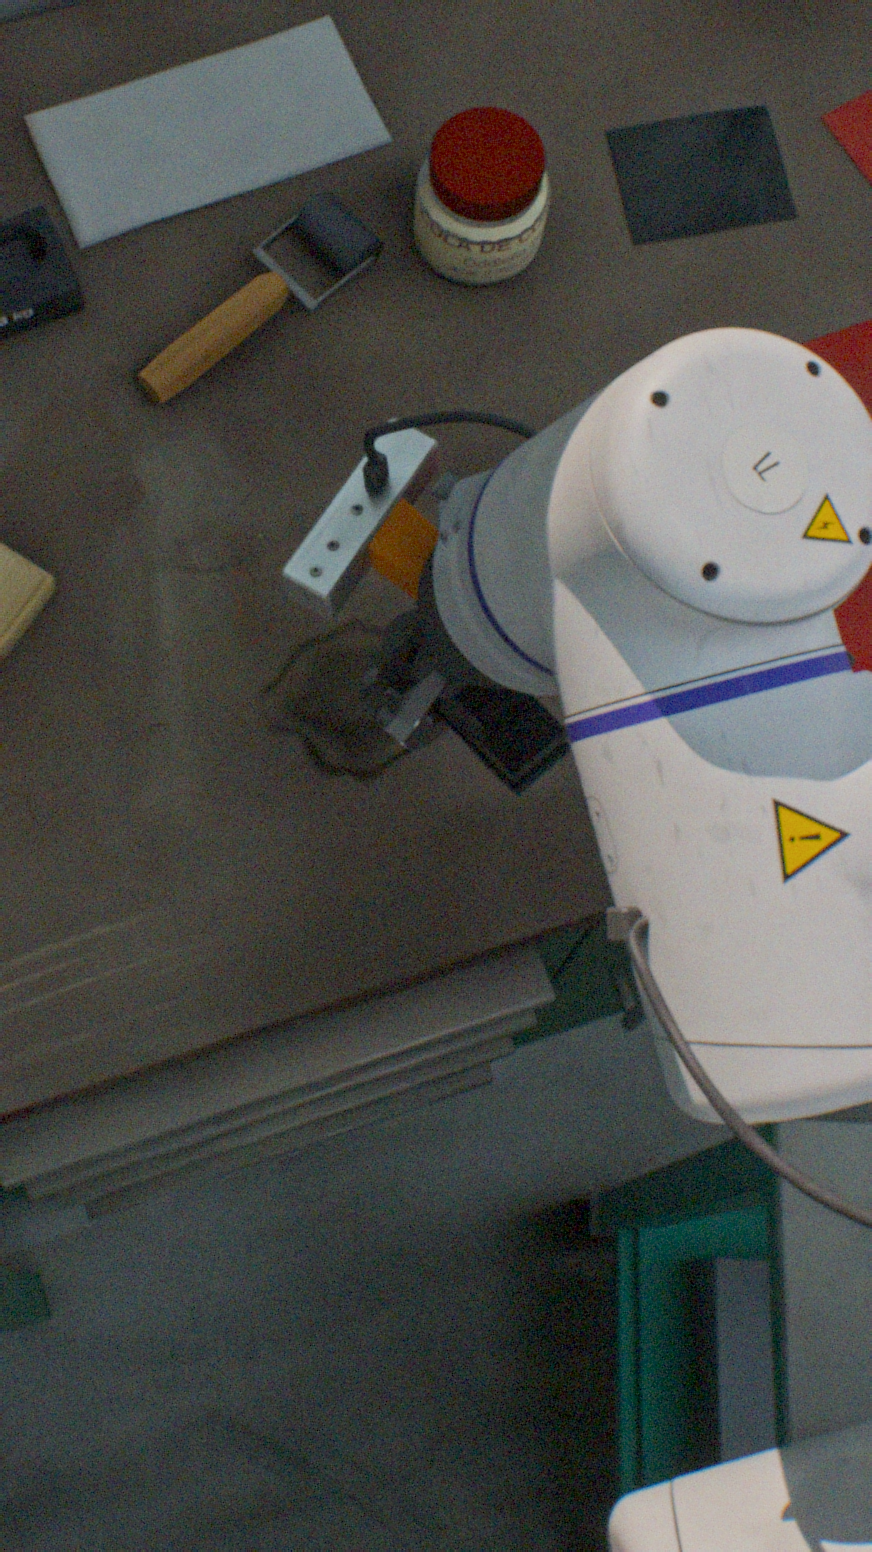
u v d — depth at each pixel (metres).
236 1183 1.805
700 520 0.610
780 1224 1.018
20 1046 0.980
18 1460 1.718
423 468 0.859
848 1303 0.999
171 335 1.132
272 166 1.171
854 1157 1.026
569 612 0.665
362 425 1.109
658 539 0.607
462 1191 1.800
